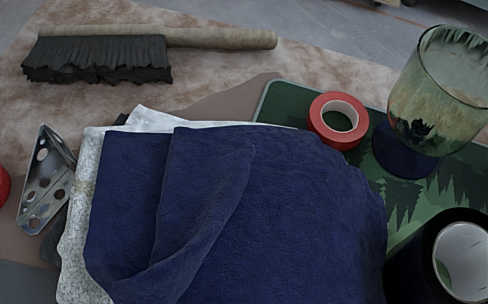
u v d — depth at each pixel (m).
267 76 0.468
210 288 0.286
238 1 1.544
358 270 0.311
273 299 0.283
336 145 0.411
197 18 0.509
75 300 0.293
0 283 0.336
